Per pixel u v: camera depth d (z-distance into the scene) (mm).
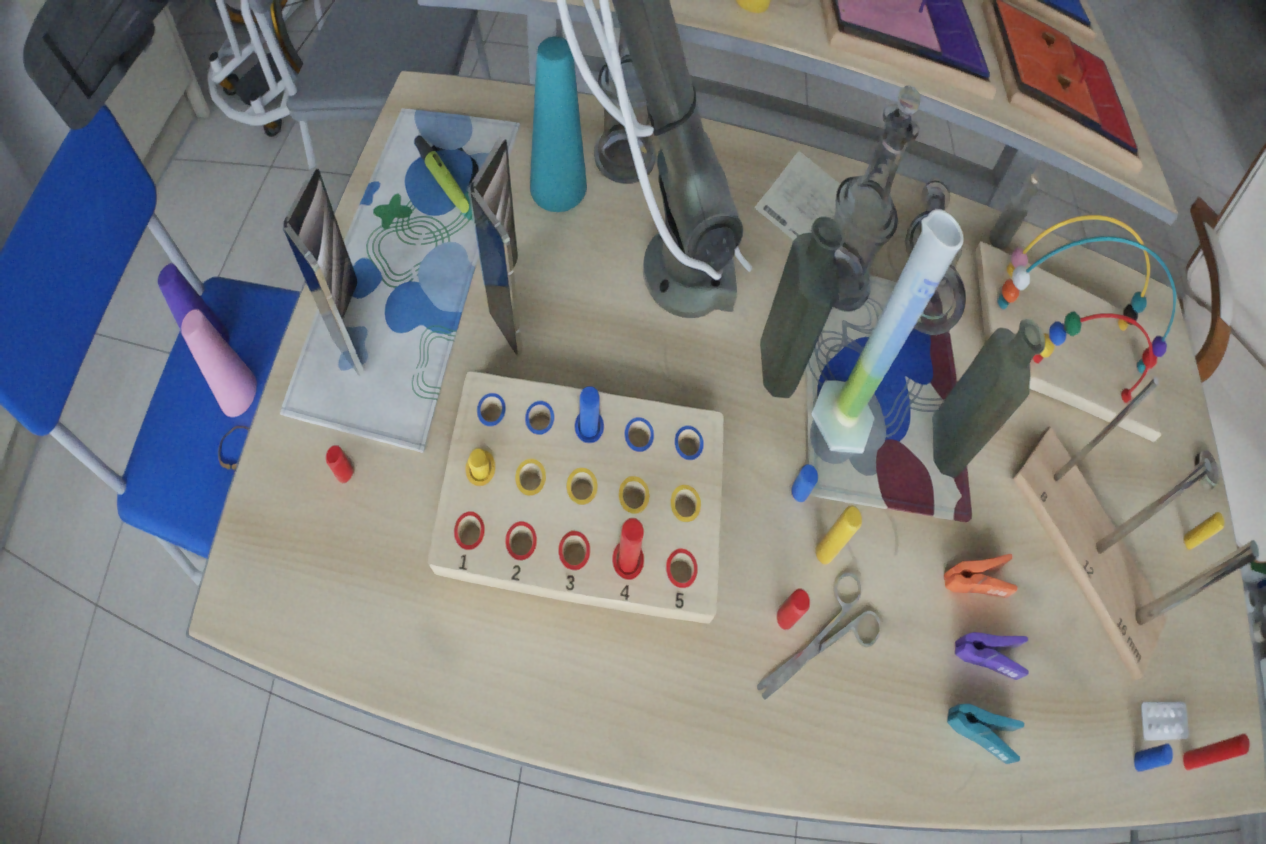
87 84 354
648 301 714
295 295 1036
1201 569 617
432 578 577
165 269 839
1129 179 819
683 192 599
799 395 678
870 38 858
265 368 976
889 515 629
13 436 1254
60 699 1110
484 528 572
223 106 1737
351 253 718
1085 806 508
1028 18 923
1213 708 544
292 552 575
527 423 615
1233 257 1048
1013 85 840
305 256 520
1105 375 698
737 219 603
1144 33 2742
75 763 1061
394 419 636
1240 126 2553
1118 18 2742
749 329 708
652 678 555
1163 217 822
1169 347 761
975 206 826
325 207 597
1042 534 628
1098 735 537
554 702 541
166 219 1688
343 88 1258
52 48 325
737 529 615
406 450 626
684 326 704
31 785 1017
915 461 651
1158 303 796
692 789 518
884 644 575
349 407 638
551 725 533
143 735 1116
